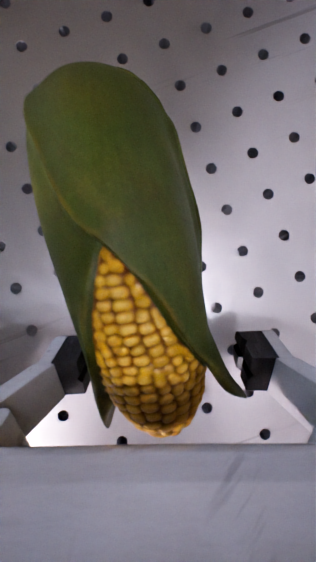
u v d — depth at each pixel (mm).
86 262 57
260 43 118
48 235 66
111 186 54
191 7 118
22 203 115
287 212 117
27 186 118
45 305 115
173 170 68
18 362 114
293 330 117
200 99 118
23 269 115
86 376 85
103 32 117
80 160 54
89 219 54
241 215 117
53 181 55
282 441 116
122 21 117
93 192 54
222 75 123
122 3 118
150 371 62
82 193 54
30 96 64
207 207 117
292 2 119
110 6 117
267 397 116
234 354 93
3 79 116
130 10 118
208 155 117
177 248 62
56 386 78
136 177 57
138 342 60
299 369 68
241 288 116
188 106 117
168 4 118
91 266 57
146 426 69
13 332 114
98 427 114
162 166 64
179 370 64
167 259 59
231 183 117
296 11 119
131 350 60
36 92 63
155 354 61
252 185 117
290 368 69
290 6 119
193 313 63
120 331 59
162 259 58
